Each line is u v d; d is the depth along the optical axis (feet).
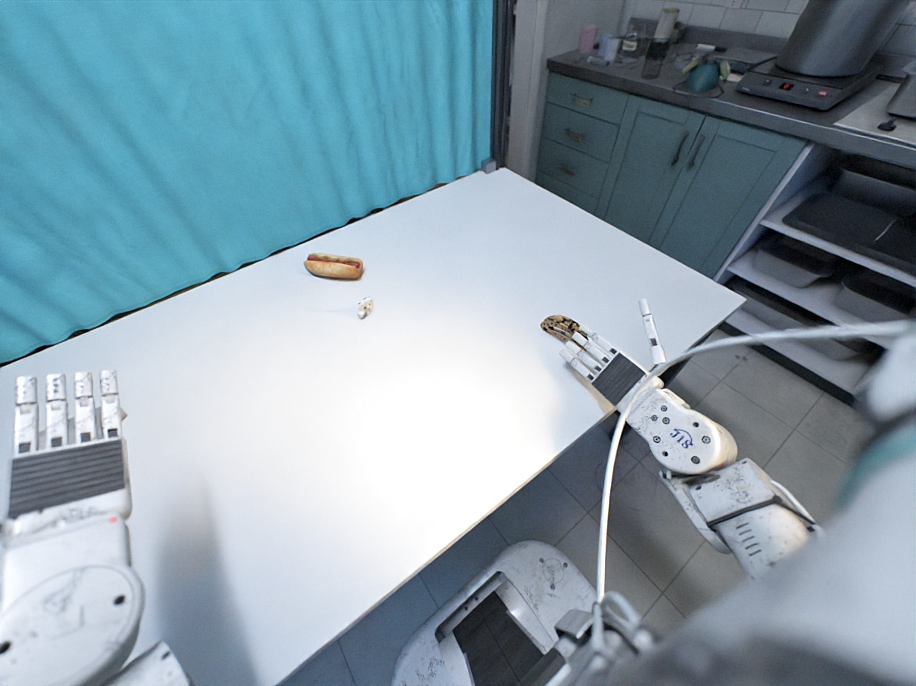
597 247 3.003
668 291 2.632
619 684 0.292
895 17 3.329
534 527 4.053
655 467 4.392
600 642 0.658
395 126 3.163
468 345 2.422
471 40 3.037
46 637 0.769
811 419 4.660
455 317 2.592
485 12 2.995
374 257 3.095
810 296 4.537
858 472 0.319
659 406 1.546
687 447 1.423
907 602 0.191
